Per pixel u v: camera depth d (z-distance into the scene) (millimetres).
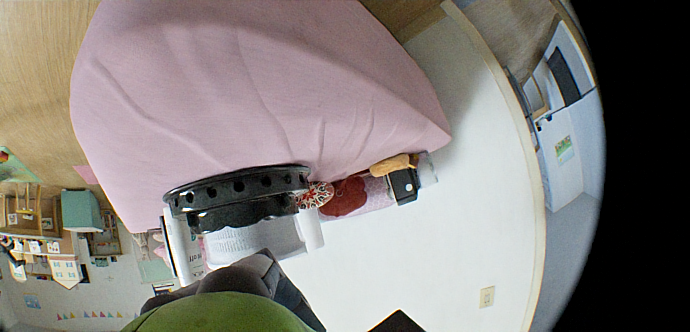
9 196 1075
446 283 597
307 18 93
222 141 129
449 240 634
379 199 731
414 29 726
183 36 59
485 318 363
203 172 178
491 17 597
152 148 110
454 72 623
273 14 76
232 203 202
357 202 573
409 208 802
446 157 679
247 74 83
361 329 893
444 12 588
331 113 131
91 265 2745
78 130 81
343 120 144
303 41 84
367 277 929
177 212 210
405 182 538
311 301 1216
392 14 686
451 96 649
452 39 600
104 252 3059
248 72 82
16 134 526
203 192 196
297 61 88
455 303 528
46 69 406
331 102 122
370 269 923
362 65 121
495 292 379
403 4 626
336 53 102
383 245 885
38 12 207
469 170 596
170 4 53
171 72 67
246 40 70
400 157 390
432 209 716
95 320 2148
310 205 403
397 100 158
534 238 292
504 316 276
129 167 127
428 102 308
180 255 288
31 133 614
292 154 192
